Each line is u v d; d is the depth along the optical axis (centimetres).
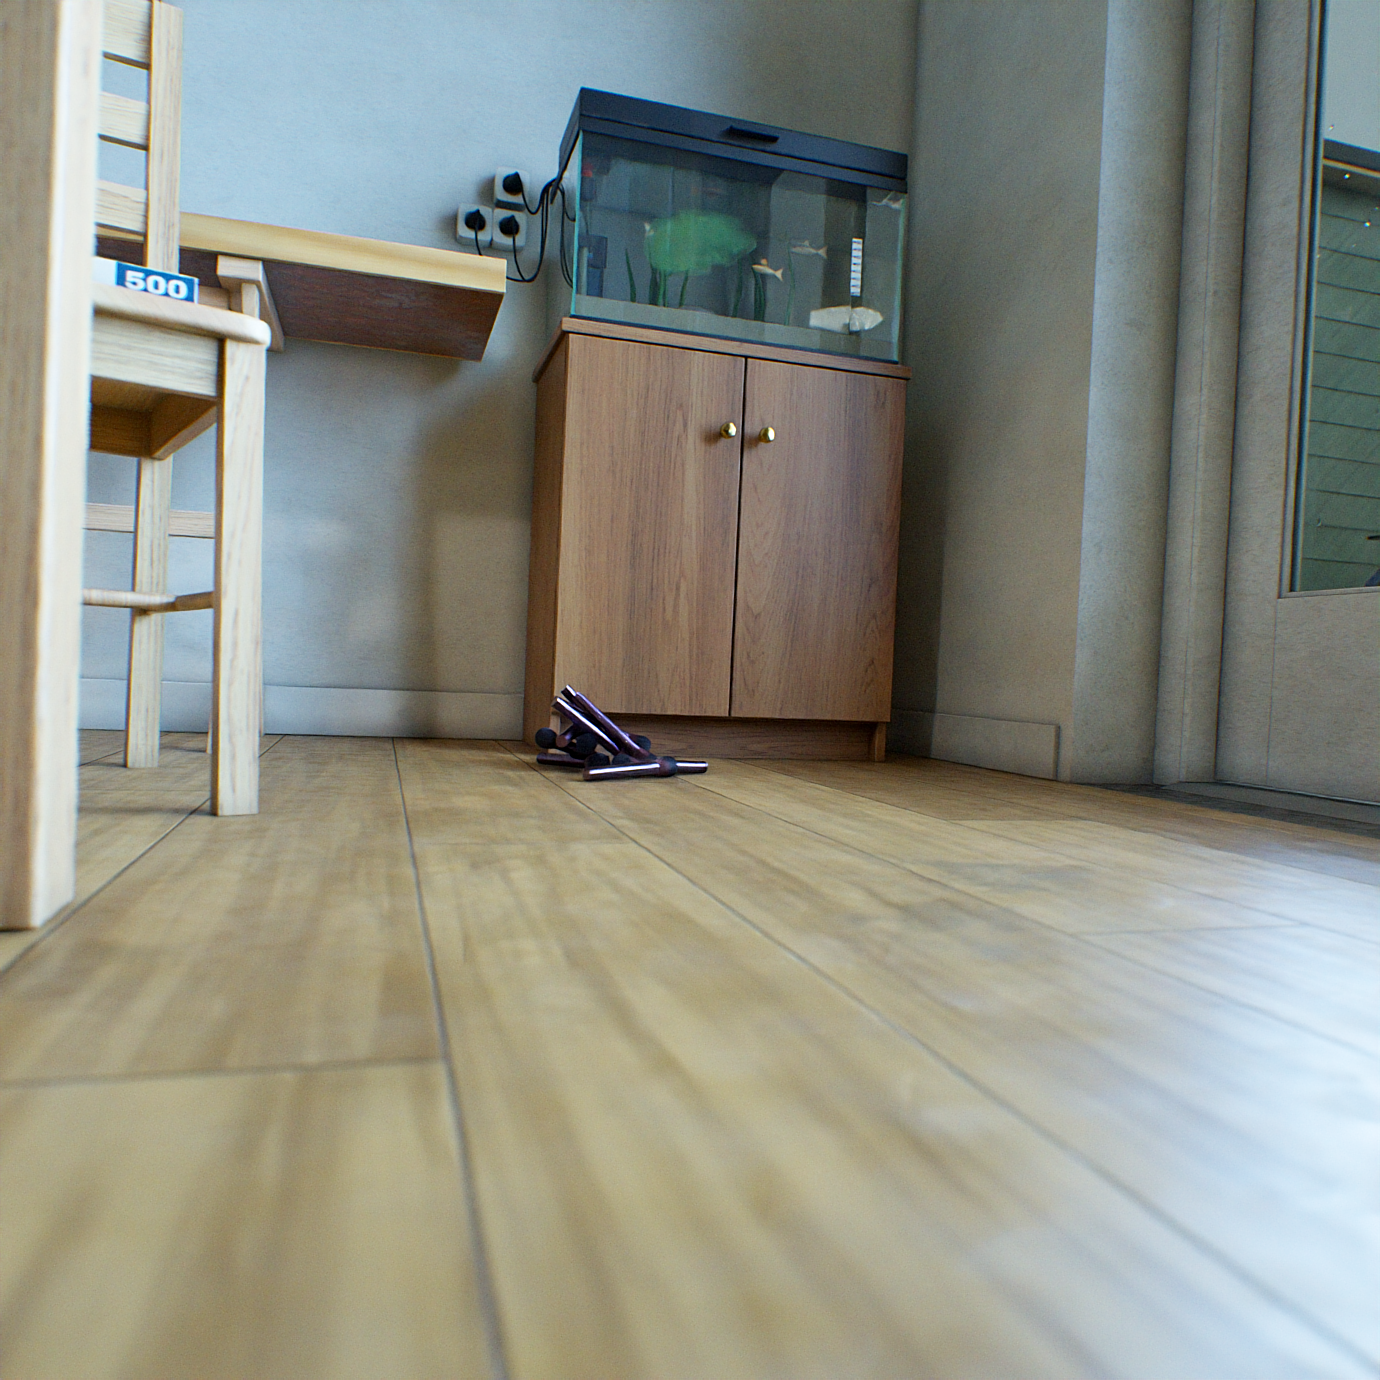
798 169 183.6
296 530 193.4
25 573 53.2
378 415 196.8
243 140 188.1
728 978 51.6
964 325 203.2
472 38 199.0
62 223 53.5
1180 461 168.5
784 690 184.1
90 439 122.5
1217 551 165.3
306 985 47.5
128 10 126.9
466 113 199.2
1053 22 178.4
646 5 208.4
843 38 220.8
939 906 70.5
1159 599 171.4
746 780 148.5
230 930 56.2
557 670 172.4
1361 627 142.8
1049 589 174.4
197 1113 33.8
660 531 176.5
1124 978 54.7
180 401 111.8
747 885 74.6
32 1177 29.1
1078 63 171.4
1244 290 164.5
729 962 54.5
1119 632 169.4
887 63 224.0
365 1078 37.3
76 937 53.4
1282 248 157.6
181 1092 35.3
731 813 112.7
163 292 96.8
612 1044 41.8
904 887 76.5
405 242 196.9
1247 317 163.8
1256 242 162.5
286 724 193.0
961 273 204.9
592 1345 23.1
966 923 65.8
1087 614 167.5
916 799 134.2
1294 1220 30.0
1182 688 166.4
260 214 189.5
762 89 216.1
